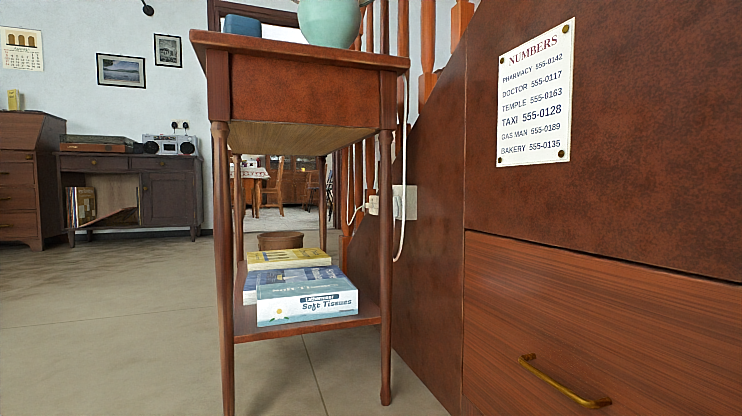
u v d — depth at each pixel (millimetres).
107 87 2997
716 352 299
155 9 3079
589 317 411
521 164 508
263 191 5247
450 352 709
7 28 2747
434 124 749
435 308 764
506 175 540
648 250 348
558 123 444
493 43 562
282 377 858
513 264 530
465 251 650
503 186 547
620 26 369
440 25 4022
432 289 774
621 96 370
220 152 605
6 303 1406
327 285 776
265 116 628
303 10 696
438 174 738
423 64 797
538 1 473
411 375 866
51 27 2845
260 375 868
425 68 796
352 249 1398
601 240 395
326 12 680
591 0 400
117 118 3035
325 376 863
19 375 870
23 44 2785
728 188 288
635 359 363
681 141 319
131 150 2872
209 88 587
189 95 3210
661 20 332
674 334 328
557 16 444
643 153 350
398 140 934
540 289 481
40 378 856
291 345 1031
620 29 369
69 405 750
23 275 1848
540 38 468
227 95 597
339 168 3728
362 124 690
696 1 306
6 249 2614
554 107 450
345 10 689
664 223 334
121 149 2718
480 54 594
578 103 419
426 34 785
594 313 405
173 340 1066
